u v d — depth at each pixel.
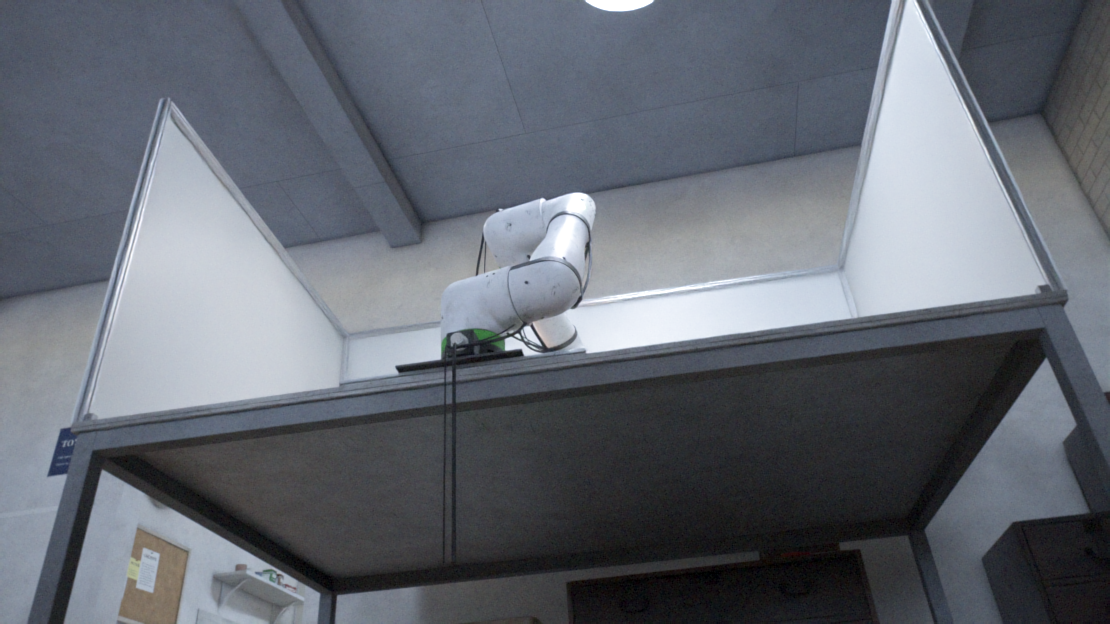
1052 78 3.706
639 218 4.049
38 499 3.909
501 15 3.252
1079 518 2.521
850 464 2.093
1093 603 2.396
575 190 4.170
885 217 2.446
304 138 3.755
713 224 3.940
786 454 2.009
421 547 2.473
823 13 3.333
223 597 5.217
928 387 1.734
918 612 2.896
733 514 2.381
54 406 4.186
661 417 1.784
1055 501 2.993
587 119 3.757
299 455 1.843
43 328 4.487
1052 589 2.436
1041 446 3.103
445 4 3.194
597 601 2.685
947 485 2.142
